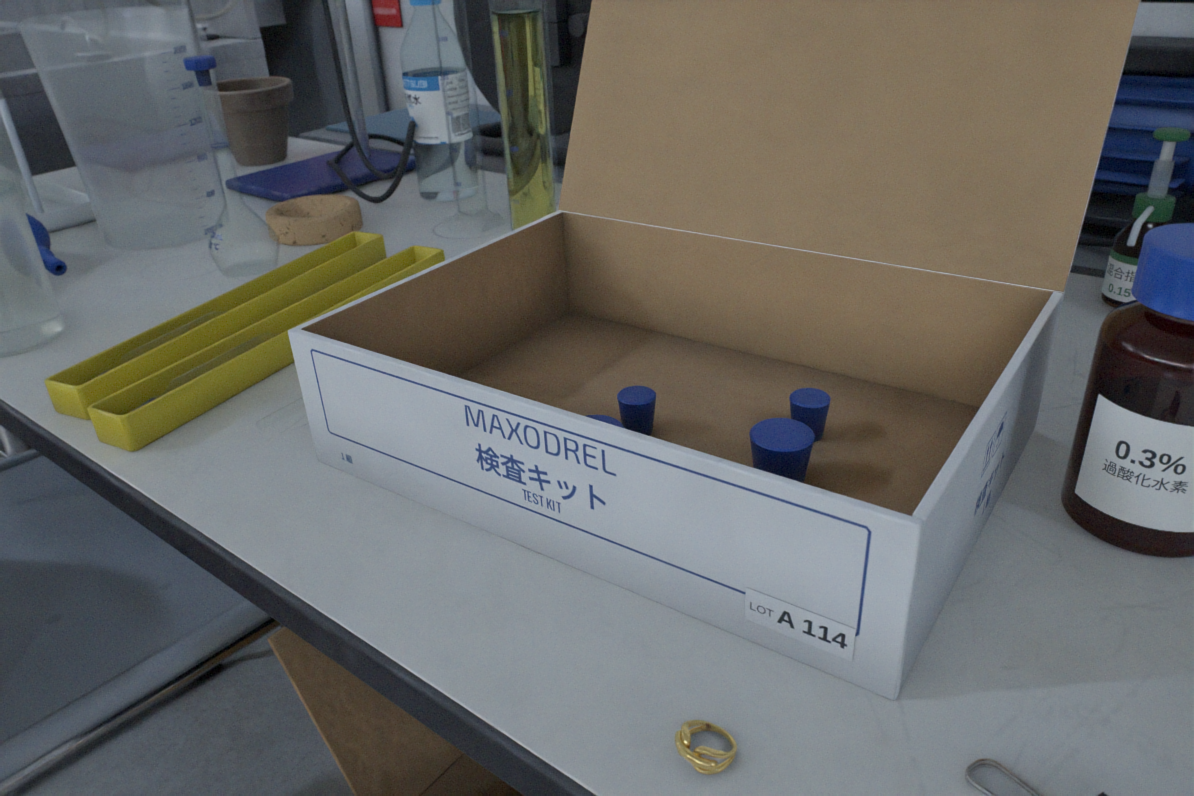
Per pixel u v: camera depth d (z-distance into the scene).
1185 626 0.376
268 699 1.318
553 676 0.367
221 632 0.785
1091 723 0.334
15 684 0.750
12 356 0.676
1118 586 0.399
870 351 0.559
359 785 0.741
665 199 0.607
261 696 1.324
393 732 0.770
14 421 0.601
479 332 0.608
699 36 0.588
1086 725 0.334
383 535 0.457
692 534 0.372
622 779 0.322
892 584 0.325
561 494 0.410
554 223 0.648
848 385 0.564
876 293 0.541
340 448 0.503
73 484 1.022
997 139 0.494
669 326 0.641
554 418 0.391
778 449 0.445
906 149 0.520
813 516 0.332
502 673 0.370
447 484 0.458
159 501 0.494
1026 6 0.483
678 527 0.375
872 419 0.526
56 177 1.180
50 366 0.657
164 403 0.553
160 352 0.619
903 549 0.316
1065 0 0.473
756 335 0.602
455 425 0.434
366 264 0.803
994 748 0.327
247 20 1.577
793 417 0.503
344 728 0.741
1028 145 0.486
